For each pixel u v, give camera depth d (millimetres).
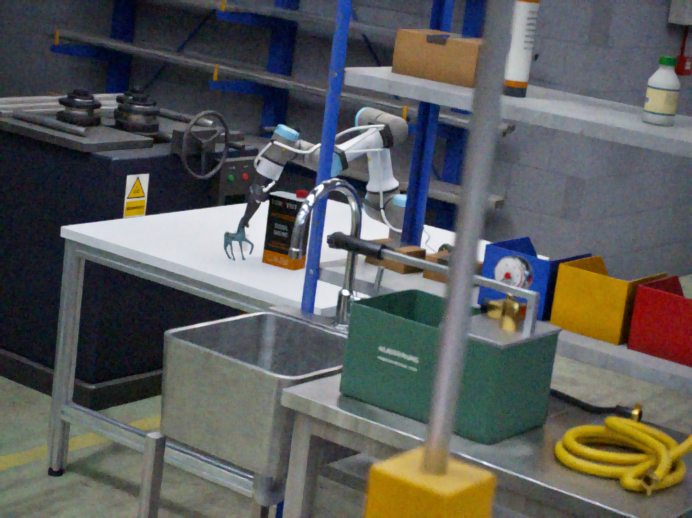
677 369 2909
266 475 2944
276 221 4255
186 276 4164
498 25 1278
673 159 7907
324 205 3322
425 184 3618
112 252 4317
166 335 3055
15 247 5320
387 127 4218
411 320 2958
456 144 7484
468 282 1326
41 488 4477
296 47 8153
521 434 2735
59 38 8736
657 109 2982
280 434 2916
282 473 2940
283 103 8183
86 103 5340
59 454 4557
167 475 4691
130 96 5560
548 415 2859
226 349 3229
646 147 2868
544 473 2557
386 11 7789
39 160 5205
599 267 3215
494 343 2620
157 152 5198
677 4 7456
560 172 7291
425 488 1332
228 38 8425
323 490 4728
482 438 2655
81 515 4327
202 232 4574
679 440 2811
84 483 4552
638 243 7811
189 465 4250
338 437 2778
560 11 7206
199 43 8554
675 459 2591
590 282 3042
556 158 7296
